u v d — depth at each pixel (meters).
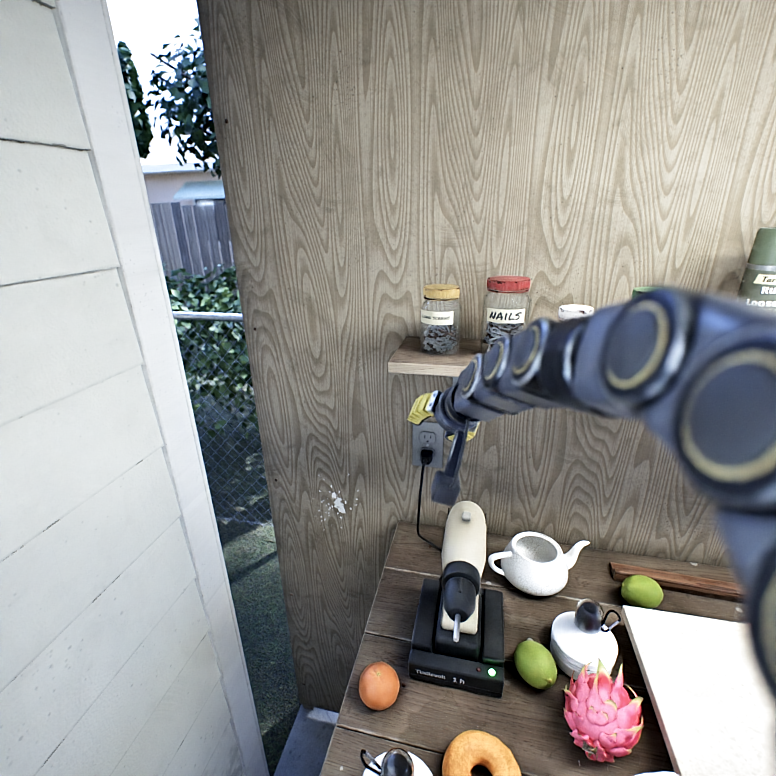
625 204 0.717
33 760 0.570
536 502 0.969
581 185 0.721
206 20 0.761
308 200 0.837
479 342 0.832
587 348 0.203
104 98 0.597
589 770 0.590
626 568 0.903
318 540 1.173
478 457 0.960
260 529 2.368
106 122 0.602
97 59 0.582
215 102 0.809
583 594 0.857
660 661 0.662
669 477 0.874
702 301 0.145
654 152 0.681
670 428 0.144
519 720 0.650
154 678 0.786
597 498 0.929
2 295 0.499
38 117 0.519
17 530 0.529
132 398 0.694
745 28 0.605
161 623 0.800
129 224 0.653
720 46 0.618
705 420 0.122
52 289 0.556
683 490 0.877
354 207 0.821
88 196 0.593
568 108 0.686
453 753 0.580
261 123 0.804
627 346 0.165
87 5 0.563
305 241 0.869
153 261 0.704
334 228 0.845
